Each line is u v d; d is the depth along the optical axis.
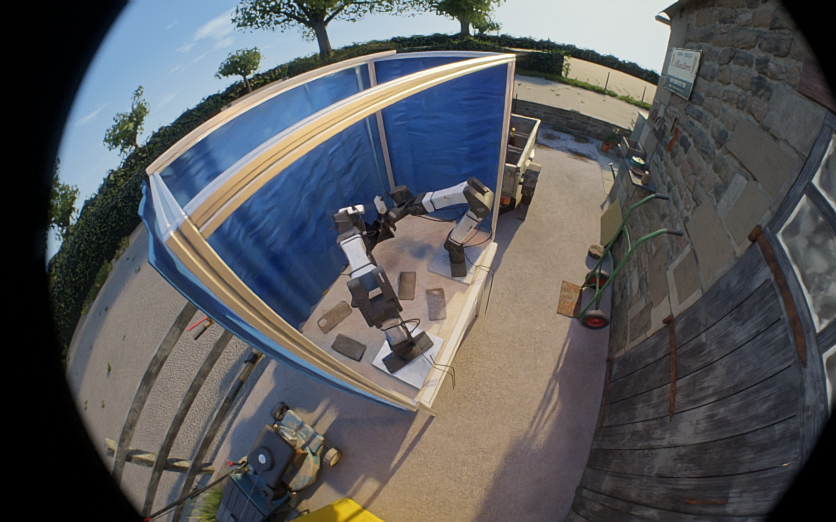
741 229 0.542
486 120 0.843
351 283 0.485
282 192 0.670
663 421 0.669
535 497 0.979
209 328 1.684
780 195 0.305
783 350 0.205
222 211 0.095
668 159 1.333
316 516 0.589
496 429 1.336
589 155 3.927
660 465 0.514
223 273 0.103
